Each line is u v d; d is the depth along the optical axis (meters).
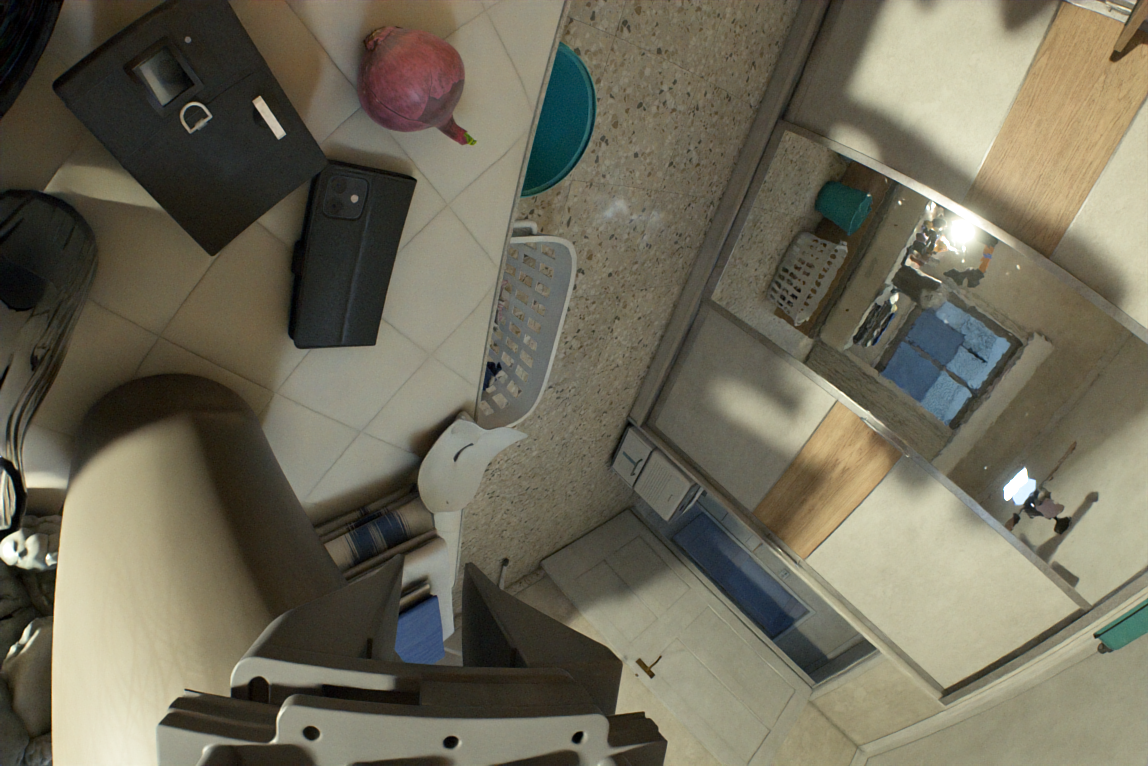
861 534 1.643
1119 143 0.733
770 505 1.941
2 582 0.163
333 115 0.250
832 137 1.357
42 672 0.160
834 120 1.331
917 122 1.139
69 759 0.088
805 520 1.825
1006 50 0.868
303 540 0.221
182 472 0.195
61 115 0.132
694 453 2.192
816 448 1.720
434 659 0.636
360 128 0.269
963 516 1.325
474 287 0.444
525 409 1.235
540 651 0.081
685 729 2.349
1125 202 0.767
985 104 0.971
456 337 0.469
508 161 0.378
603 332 1.735
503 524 2.184
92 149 0.153
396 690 0.059
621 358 1.960
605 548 3.173
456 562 0.825
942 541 1.396
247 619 0.148
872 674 2.269
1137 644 1.079
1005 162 0.987
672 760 2.174
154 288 0.224
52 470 0.214
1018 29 0.821
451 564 0.798
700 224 1.721
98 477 0.176
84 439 0.201
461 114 0.316
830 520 1.736
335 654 0.061
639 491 2.450
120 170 0.171
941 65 1.020
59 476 0.220
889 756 2.107
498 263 0.455
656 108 1.171
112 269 0.196
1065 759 1.028
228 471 0.218
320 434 0.411
